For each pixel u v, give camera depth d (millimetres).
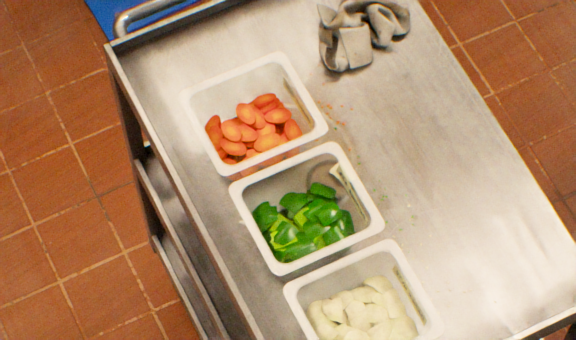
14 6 3082
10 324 2777
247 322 1825
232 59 2009
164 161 1919
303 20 2034
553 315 1846
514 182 1924
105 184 2898
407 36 2021
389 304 1798
